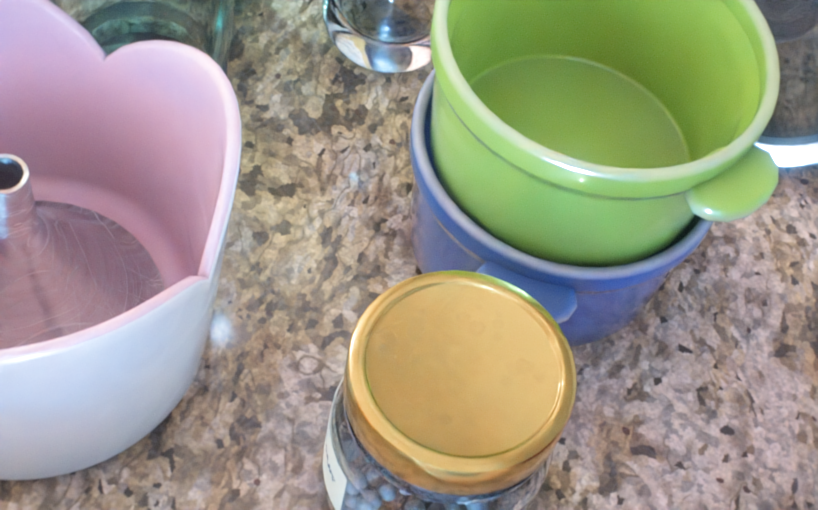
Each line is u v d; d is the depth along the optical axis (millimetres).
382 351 407
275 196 538
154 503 461
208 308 446
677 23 488
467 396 403
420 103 487
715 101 481
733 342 530
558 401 405
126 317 381
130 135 487
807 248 561
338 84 575
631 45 506
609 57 514
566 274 456
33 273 442
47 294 446
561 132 497
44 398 394
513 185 434
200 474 469
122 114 481
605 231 443
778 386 522
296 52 581
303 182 544
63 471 453
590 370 514
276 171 545
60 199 514
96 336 374
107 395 412
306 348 503
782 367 527
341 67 580
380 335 410
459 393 403
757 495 495
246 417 484
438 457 389
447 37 433
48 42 463
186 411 482
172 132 470
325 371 498
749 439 507
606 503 485
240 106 561
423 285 421
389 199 545
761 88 448
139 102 471
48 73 474
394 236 536
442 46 431
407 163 557
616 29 504
